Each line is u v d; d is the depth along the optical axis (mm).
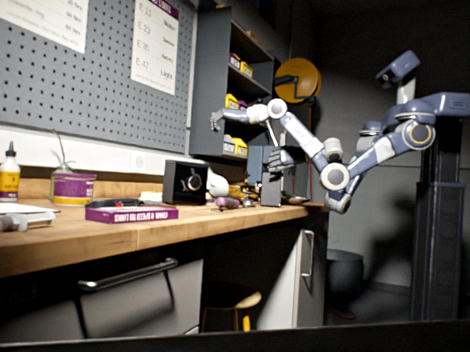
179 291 838
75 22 1282
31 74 1149
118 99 1484
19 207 845
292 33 3355
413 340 186
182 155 1938
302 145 1294
